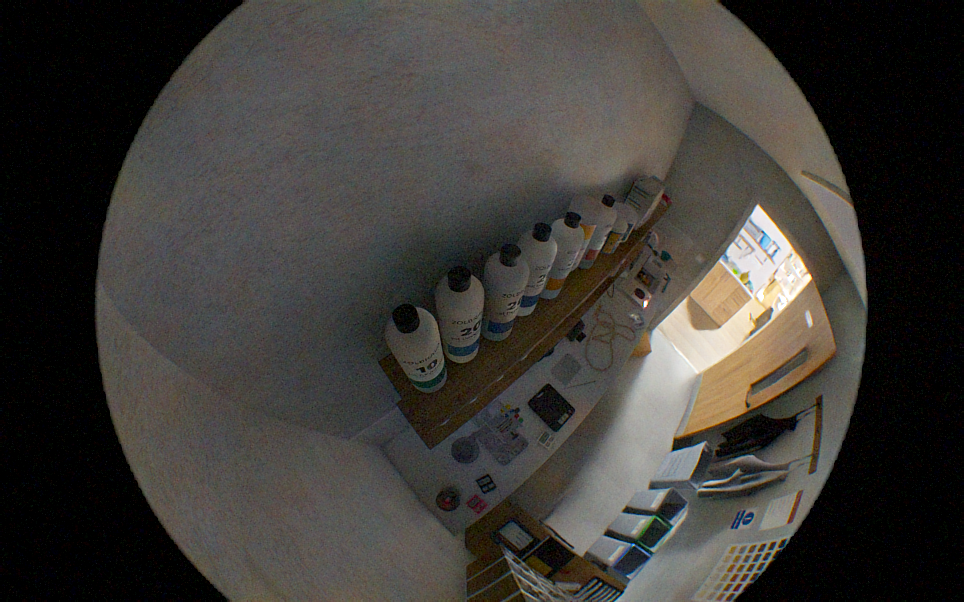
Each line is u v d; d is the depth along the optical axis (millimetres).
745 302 2064
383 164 243
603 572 579
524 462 988
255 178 141
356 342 429
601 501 1492
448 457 986
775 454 440
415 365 355
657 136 786
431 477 923
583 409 1146
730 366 1554
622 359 1321
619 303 1572
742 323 2757
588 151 515
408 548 411
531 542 739
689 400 1993
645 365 2281
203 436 128
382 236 320
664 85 477
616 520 1329
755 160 706
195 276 130
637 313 1532
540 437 1045
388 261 360
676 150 1306
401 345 318
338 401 510
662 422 1894
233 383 239
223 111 63
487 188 395
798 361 621
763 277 1830
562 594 367
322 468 410
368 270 342
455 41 160
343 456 568
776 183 613
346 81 137
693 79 464
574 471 1679
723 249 1397
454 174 328
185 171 64
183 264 109
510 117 304
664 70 398
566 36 205
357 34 98
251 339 240
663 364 2289
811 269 511
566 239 486
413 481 902
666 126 784
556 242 506
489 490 890
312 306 302
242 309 208
